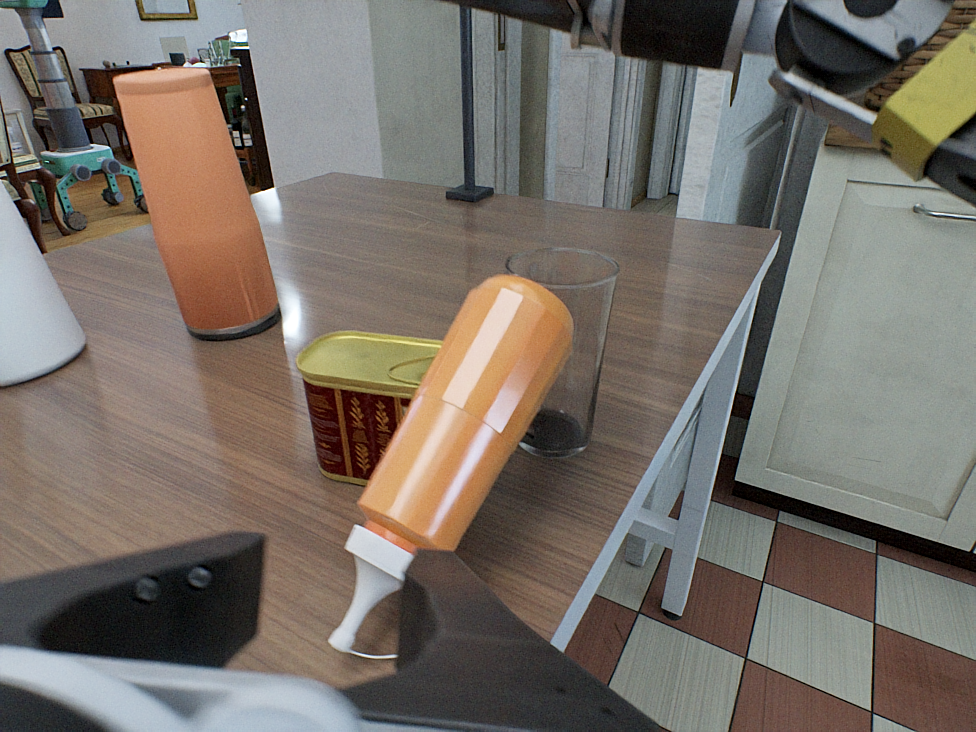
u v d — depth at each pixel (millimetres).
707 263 730
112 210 3931
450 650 92
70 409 478
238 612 138
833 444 1251
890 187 1013
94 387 506
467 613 108
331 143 1725
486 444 287
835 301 1129
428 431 284
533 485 390
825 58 240
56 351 526
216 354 552
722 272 704
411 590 126
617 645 1155
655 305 628
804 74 255
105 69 5085
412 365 366
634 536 1276
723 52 259
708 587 1267
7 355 498
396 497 273
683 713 1041
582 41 298
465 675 84
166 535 358
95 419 465
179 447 432
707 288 664
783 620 1195
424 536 270
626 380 500
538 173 2529
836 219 1074
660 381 498
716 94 839
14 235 491
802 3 236
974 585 1261
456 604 112
